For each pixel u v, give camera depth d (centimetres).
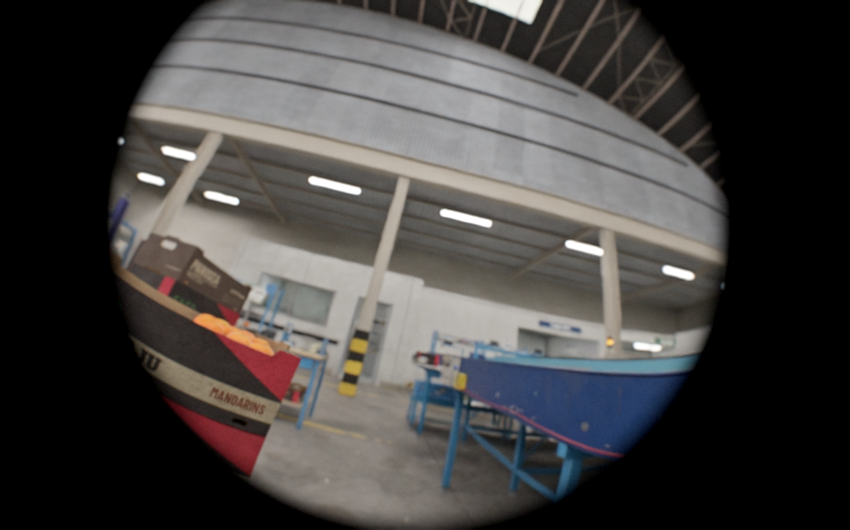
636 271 1012.0
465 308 769.2
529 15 845.5
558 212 706.2
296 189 957.0
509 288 1250.7
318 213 1128.4
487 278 1256.4
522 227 879.6
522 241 988.4
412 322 729.5
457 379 197.3
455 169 707.7
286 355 50.2
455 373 215.3
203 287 107.7
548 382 102.0
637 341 792.0
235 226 1191.6
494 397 143.7
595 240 883.8
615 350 572.2
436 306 760.6
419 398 359.7
